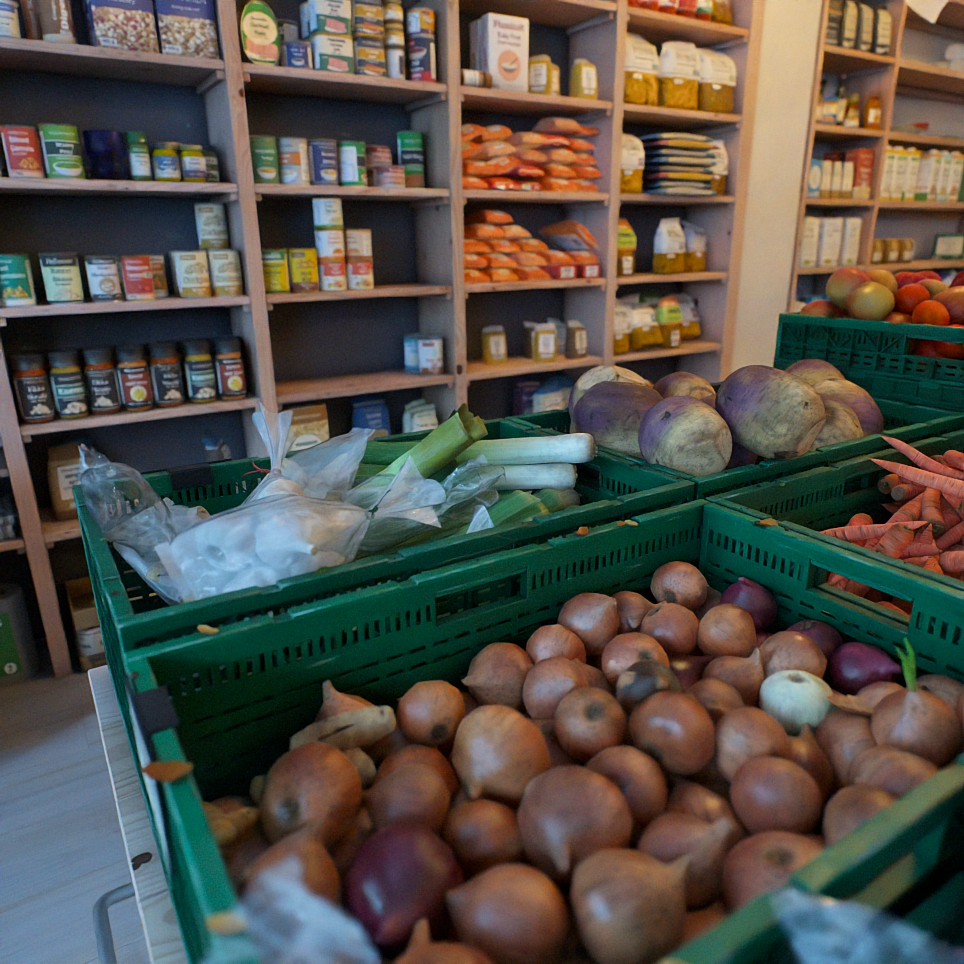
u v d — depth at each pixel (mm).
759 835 442
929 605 623
